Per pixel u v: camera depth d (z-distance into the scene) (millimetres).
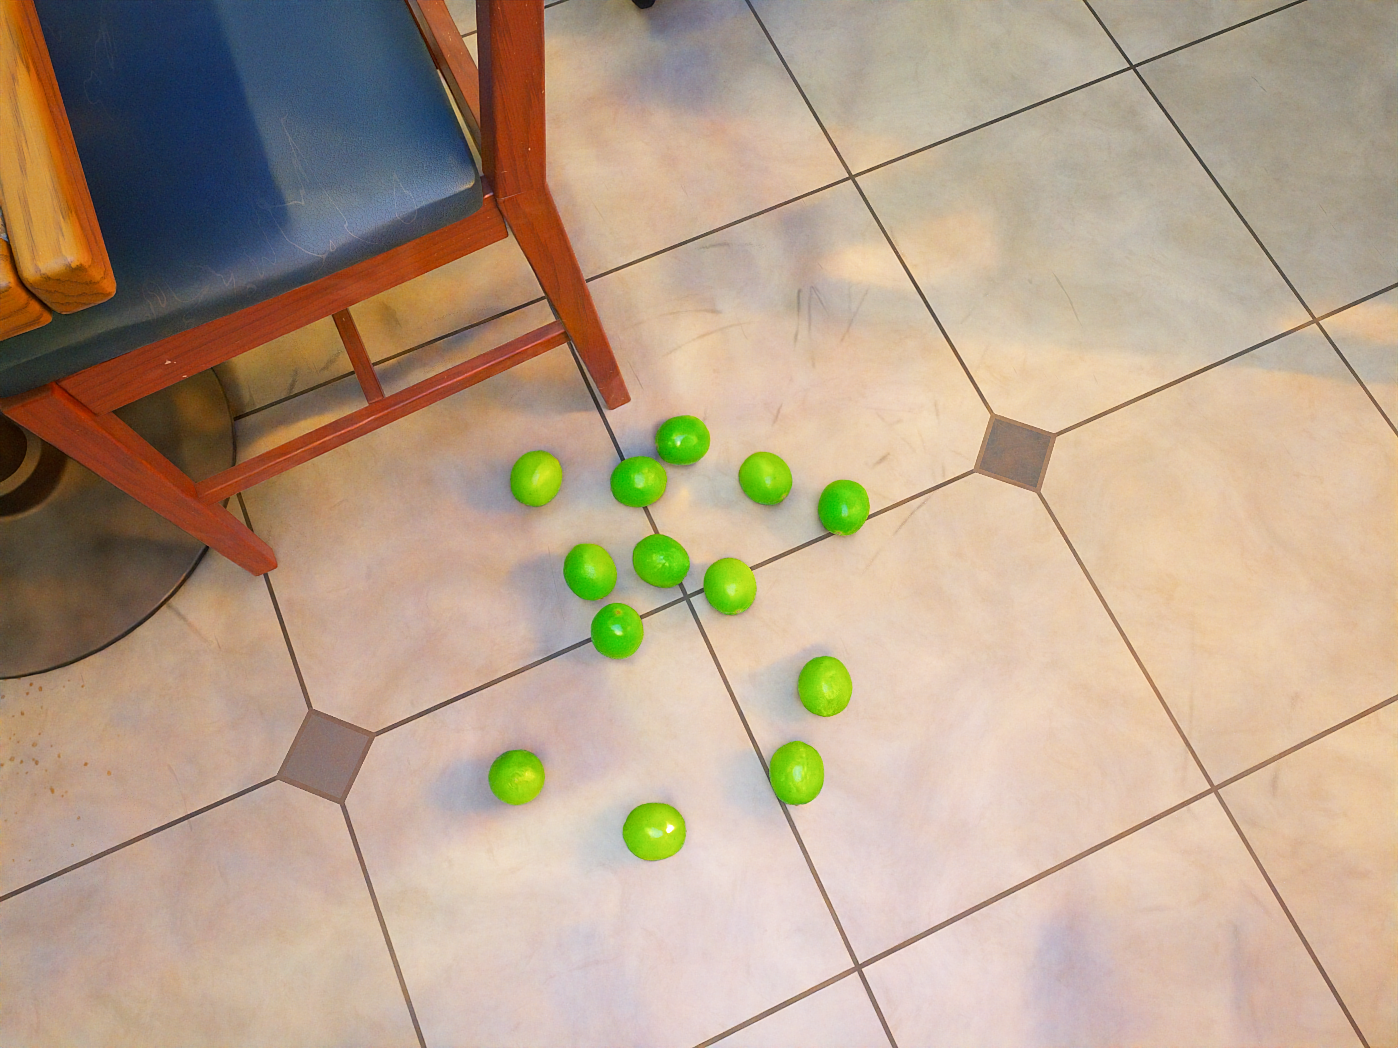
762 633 1142
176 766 1098
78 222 438
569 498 1192
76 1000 1028
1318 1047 1012
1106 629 1143
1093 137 1346
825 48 1392
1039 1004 1025
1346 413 1223
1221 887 1058
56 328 723
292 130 768
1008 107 1361
